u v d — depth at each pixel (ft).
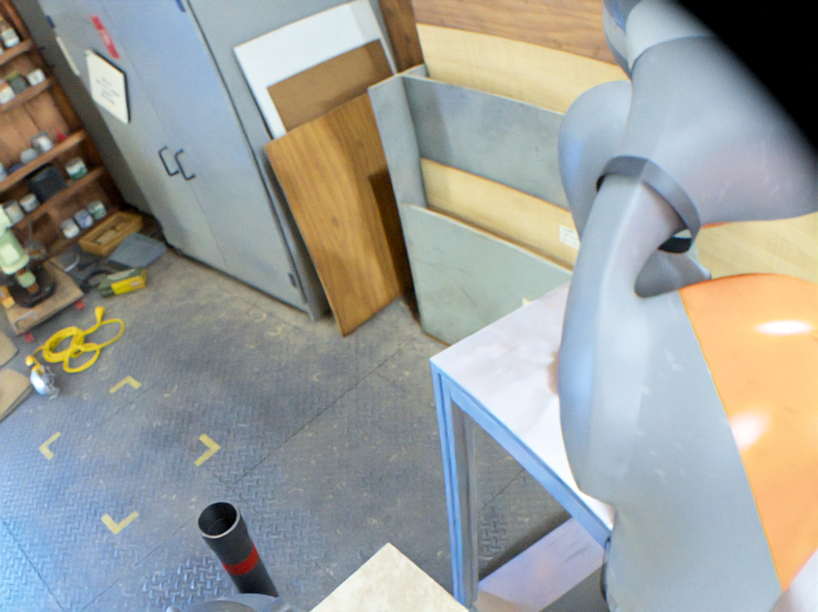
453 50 4.050
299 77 5.135
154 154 7.070
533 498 5.536
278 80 5.098
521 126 3.922
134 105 6.394
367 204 6.315
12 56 7.555
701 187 0.645
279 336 7.603
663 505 0.793
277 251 6.790
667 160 0.637
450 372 2.939
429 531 5.784
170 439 7.416
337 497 6.293
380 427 6.485
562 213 4.270
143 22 4.853
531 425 2.656
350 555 5.967
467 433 3.341
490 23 3.524
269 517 6.465
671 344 0.706
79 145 9.573
